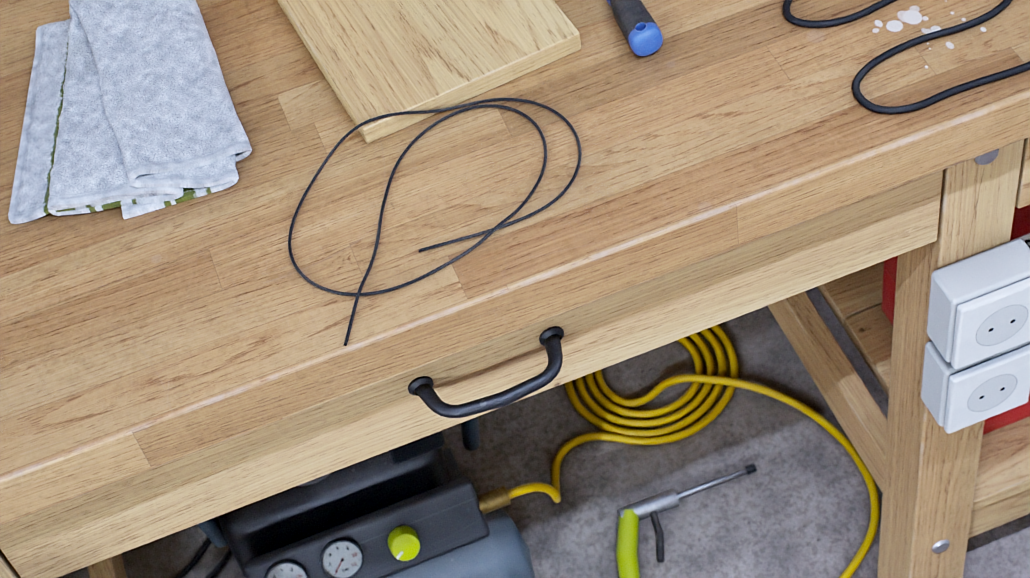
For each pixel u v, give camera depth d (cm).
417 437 137.1
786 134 127.1
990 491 183.3
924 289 150.7
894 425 172.8
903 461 174.2
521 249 123.5
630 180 126.3
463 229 125.5
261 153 133.3
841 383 194.6
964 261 145.3
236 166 132.8
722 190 124.5
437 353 123.7
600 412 219.9
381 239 126.0
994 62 128.8
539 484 192.4
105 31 139.0
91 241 129.9
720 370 221.4
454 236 125.2
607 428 218.3
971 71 128.5
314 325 121.7
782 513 208.1
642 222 123.6
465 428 198.5
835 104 128.3
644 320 136.5
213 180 130.6
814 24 133.3
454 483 189.6
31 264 129.2
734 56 132.9
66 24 143.7
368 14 139.1
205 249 127.8
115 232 130.1
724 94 130.5
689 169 126.2
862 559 202.1
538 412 222.4
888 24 132.8
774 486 210.6
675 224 123.1
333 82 134.8
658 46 133.2
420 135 131.8
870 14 133.8
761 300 140.1
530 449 218.9
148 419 118.5
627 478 214.2
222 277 125.8
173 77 135.8
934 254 145.4
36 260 129.4
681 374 223.1
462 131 131.9
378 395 131.4
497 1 138.0
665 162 127.0
